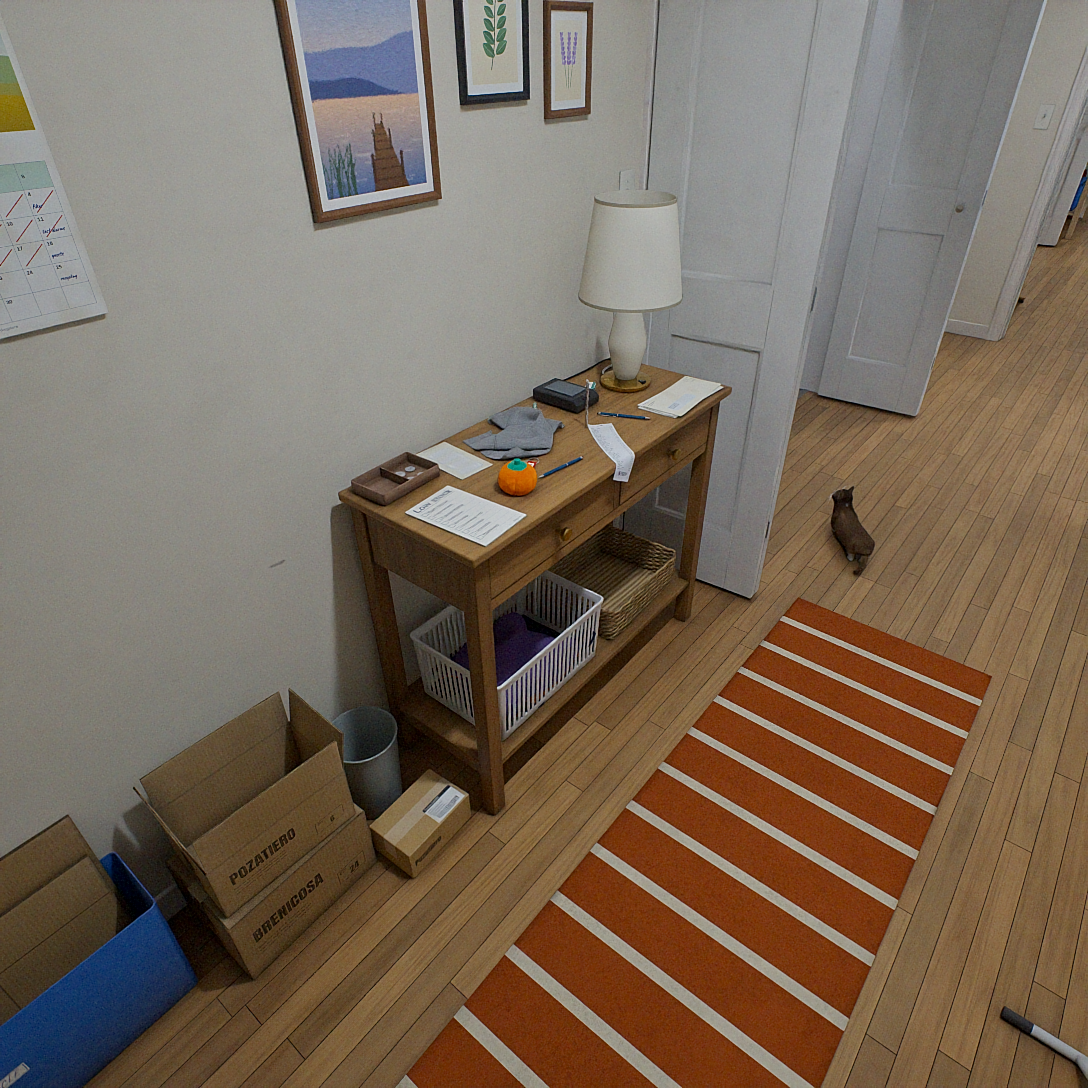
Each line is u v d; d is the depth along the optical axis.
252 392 1.281
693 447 1.911
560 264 1.818
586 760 1.899
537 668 1.726
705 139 1.817
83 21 0.914
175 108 1.029
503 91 1.471
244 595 1.424
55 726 1.217
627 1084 1.304
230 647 1.443
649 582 2.073
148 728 1.361
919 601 2.421
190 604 1.337
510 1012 1.403
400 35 1.250
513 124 1.532
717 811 1.764
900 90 2.989
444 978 1.459
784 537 2.741
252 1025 1.393
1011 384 3.927
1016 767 1.866
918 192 3.122
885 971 1.461
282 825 1.379
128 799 1.383
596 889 1.605
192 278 1.131
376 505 1.436
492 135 1.498
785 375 1.979
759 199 1.811
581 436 1.678
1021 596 2.437
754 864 1.650
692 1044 1.355
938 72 2.899
